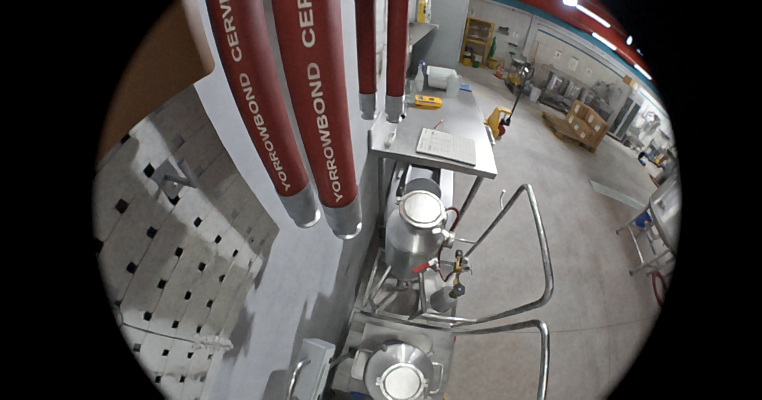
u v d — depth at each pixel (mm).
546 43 3301
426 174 1774
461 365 978
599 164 2557
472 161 815
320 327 650
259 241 253
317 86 127
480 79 4820
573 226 1654
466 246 1544
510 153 2414
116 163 55
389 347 565
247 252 229
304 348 337
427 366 516
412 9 1071
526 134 2837
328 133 163
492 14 4785
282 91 265
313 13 86
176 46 56
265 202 295
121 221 64
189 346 119
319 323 635
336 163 192
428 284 1200
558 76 3465
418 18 951
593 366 736
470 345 1060
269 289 331
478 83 4487
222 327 177
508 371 905
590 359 787
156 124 83
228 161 176
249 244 232
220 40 93
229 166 179
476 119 1108
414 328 1025
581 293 1183
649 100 2394
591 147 2754
